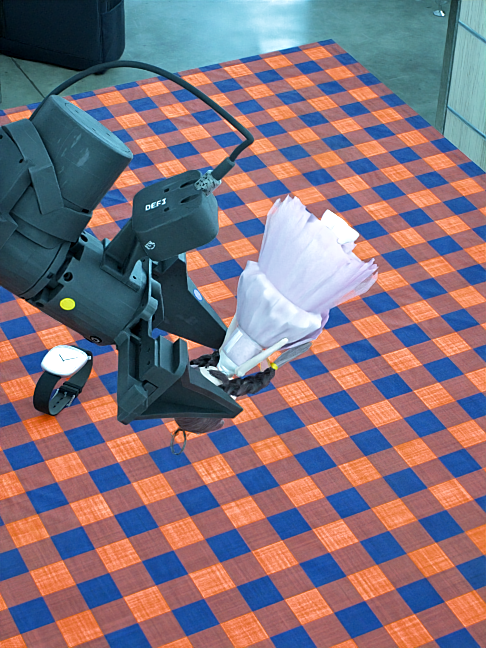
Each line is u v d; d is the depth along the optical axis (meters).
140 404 0.880
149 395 0.897
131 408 0.879
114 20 3.406
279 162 1.761
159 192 0.898
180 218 0.869
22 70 3.468
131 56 3.538
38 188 0.855
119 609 1.211
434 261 1.611
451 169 1.761
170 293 0.985
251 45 3.601
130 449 1.362
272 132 1.815
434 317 1.533
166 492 1.319
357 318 1.527
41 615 1.204
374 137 1.813
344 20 3.722
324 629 1.201
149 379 0.888
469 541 1.284
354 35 3.660
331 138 1.808
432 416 1.411
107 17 3.375
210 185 0.879
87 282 0.897
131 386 0.883
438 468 1.355
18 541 1.267
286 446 1.371
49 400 1.366
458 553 1.272
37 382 1.369
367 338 1.502
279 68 1.944
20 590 1.224
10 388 1.424
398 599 1.229
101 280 0.902
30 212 0.864
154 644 1.184
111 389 1.427
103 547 1.265
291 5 3.779
